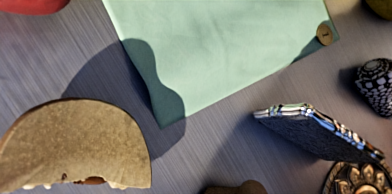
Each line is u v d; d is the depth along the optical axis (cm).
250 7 35.9
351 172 39.6
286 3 37.9
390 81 39.1
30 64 26.6
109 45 29.4
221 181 32.7
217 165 32.7
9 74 25.9
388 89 39.7
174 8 32.3
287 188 35.9
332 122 29.5
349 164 39.8
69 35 28.0
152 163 29.9
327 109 39.5
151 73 29.7
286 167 36.2
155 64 30.1
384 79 38.9
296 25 38.2
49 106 23.4
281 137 36.3
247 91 35.0
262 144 35.1
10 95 25.7
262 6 36.5
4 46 25.9
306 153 37.5
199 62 31.8
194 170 31.6
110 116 25.7
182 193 30.9
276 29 36.7
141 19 30.7
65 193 26.7
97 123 25.1
